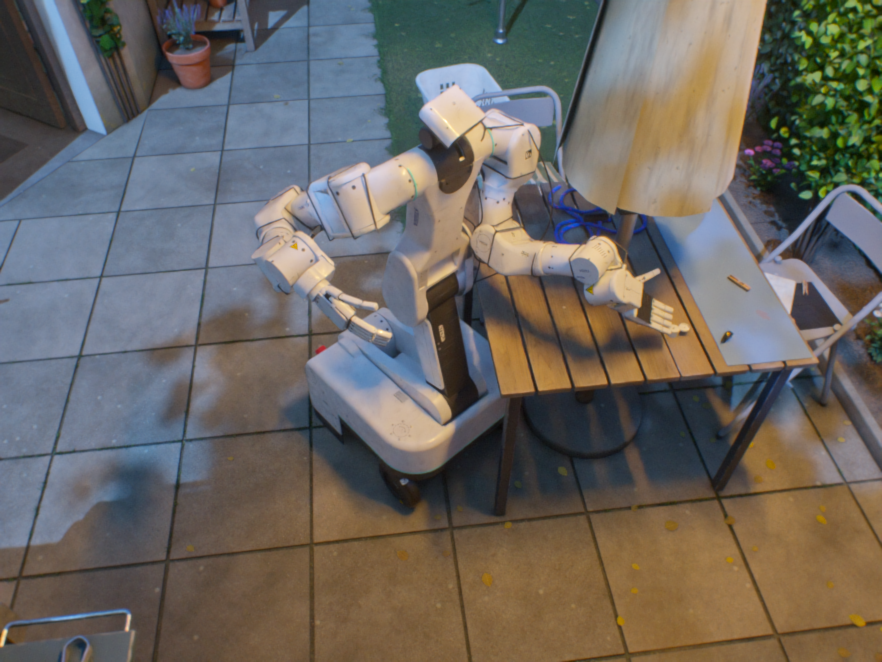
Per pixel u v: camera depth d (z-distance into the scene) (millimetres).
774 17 3740
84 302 3090
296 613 2200
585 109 1714
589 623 2176
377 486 2491
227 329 2982
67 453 2589
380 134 3936
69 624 2182
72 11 3512
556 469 2533
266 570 2292
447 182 1637
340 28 4771
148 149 3851
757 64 3914
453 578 2272
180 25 4048
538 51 4545
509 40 4637
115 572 2290
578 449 2533
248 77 4351
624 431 2578
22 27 3572
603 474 2518
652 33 1478
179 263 3252
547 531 2376
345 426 2428
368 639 2148
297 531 2381
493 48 4572
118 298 3106
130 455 2579
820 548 2332
